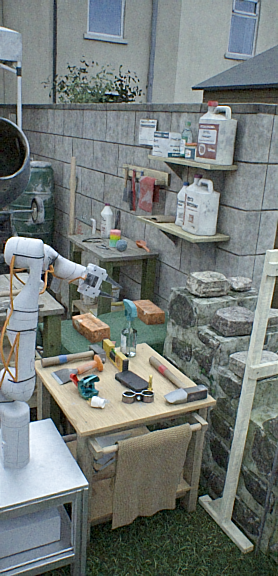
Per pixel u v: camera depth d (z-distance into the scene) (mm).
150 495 1824
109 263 3032
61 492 1580
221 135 2387
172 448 1806
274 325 2253
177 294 2324
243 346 2139
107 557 1852
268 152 2423
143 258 3110
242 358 2035
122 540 1932
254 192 2457
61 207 4745
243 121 2419
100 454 1673
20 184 3441
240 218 2504
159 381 2050
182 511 2078
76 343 2564
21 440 1641
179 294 2308
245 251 2543
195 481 2046
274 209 2553
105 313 3124
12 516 1529
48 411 2169
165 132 2752
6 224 3735
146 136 3208
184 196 2713
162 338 2644
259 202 2490
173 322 2401
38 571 1638
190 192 2569
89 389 1921
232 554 1885
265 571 1802
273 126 2391
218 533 1994
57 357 2121
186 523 2030
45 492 1567
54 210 4698
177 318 2342
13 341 1541
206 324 2246
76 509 1627
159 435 1772
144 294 3226
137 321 2802
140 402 1887
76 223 4446
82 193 4261
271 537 1886
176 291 2334
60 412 2708
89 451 1751
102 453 1676
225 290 2295
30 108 5273
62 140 4557
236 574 1814
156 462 1791
